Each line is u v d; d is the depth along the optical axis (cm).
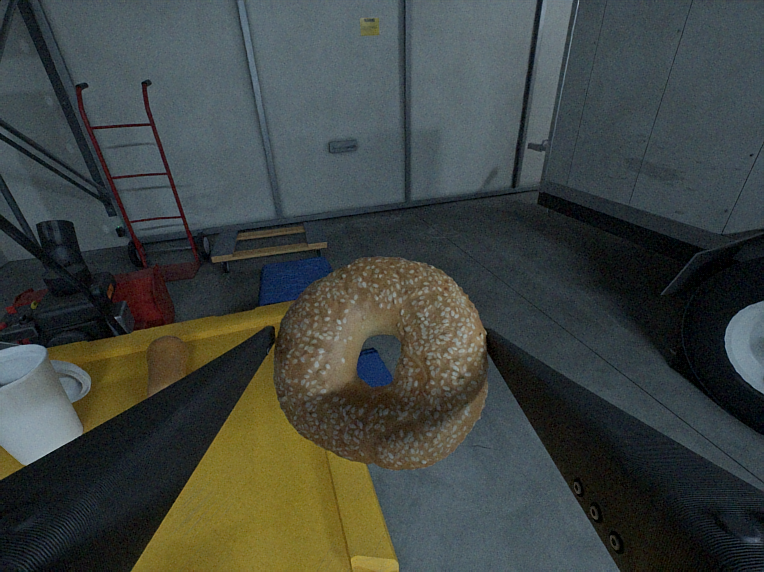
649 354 156.4
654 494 5.9
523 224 299.4
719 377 128.4
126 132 261.3
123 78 246.9
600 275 218.8
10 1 193.9
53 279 127.0
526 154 364.2
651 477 6.1
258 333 14.2
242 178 298.2
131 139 264.1
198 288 226.9
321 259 207.3
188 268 251.6
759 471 109.4
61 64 231.9
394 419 12.8
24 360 44.7
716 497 5.6
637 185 166.7
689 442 118.9
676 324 173.8
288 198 316.5
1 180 172.1
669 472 6.2
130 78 247.9
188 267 253.0
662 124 151.6
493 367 153.6
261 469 42.3
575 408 8.4
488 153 351.6
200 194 294.7
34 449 42.6
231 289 223.9
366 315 14.6
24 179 258.0
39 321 124.0
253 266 251.5
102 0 226.4
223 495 39.6
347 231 303.2
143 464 6.8
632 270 222.5
